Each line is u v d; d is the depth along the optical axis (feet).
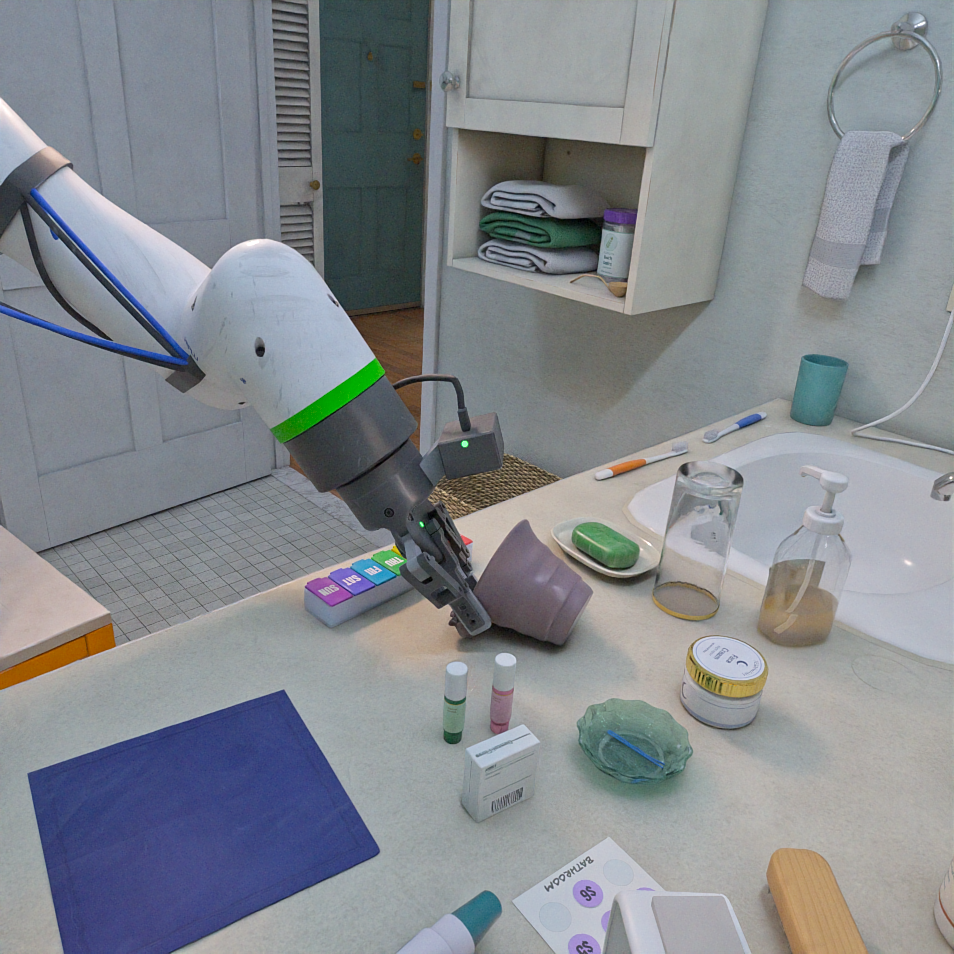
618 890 1.633
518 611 2.274
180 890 1.569
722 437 4.013
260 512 8.882
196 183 7.885
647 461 3.621
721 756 1.999
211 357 2.063
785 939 1.561
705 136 4.195
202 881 1.590
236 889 1.577
